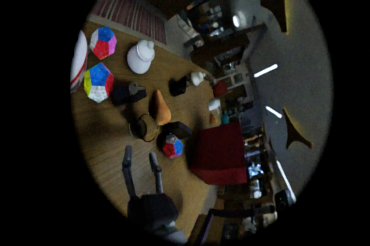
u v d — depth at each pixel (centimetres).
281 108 215.3
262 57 294.8
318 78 46.0
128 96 13.6
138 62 19.5
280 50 152.8
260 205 124.2
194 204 23.9
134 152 15.4
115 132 12.2
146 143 20.3
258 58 344.5
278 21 105.5
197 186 32.6
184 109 46.6
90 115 6.7
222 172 28.1
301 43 69.3
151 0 102.9
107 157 7.7
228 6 386.3
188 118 47.8
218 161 30.7
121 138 13.3
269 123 359.1
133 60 18.4
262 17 169.2
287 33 99.6
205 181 37.6
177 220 12.3
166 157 25.3
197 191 30.6
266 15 145.1
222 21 525.9
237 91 590.0
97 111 8.7
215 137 44.8
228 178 30.6
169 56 44.8
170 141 24.3
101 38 7.3
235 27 528.4
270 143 329.0
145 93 17.8
